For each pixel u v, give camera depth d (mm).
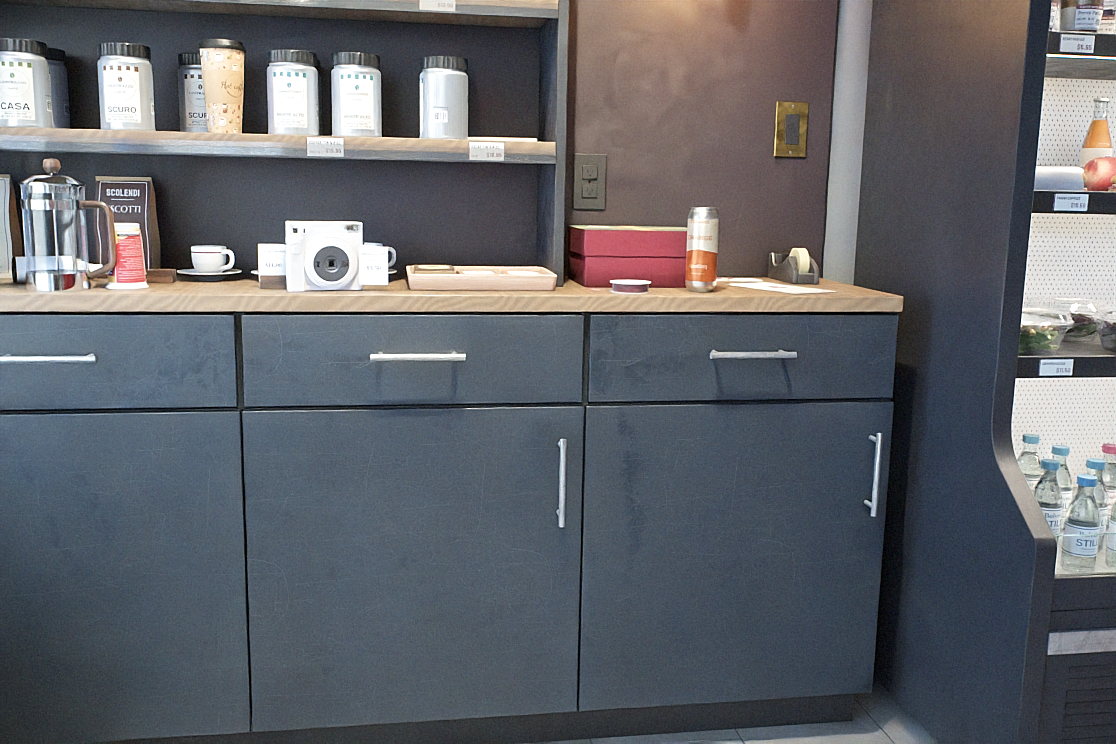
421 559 1880
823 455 1974
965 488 1876
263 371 1777
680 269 2008
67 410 1755
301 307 1766
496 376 1845
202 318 1746
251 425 1789
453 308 1809
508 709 1958
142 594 1808
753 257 2284
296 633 1865
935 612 1983
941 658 1963
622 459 1910
